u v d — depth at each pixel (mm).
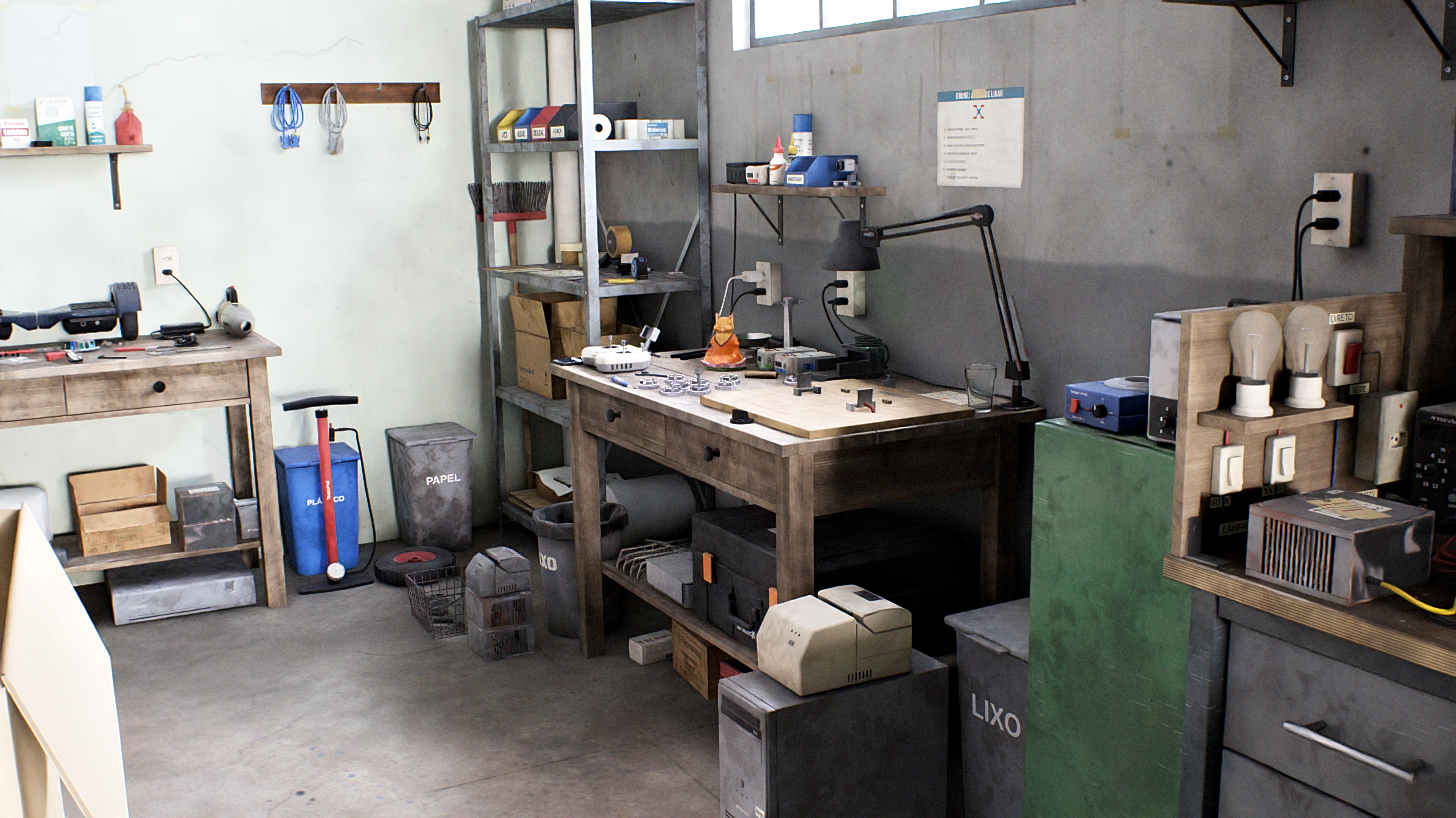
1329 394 1751
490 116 4808
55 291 4221
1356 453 1793
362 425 4763
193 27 4293
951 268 3132
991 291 3016
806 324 3710
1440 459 1729
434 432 4688
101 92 4098
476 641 3744
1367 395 1771
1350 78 2167
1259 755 1643
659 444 3168
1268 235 2345
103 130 4112
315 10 4465
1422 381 1835
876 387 3060
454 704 3407
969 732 2657
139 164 4281
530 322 4606
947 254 3139
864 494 2751
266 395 4044
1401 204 2112
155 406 3916
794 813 2489
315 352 4645
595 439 3611
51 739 816
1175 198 2521
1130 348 2665
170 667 3671
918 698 2594
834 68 3459
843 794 2540
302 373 4634
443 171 4759
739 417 2785
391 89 4613
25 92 4090
